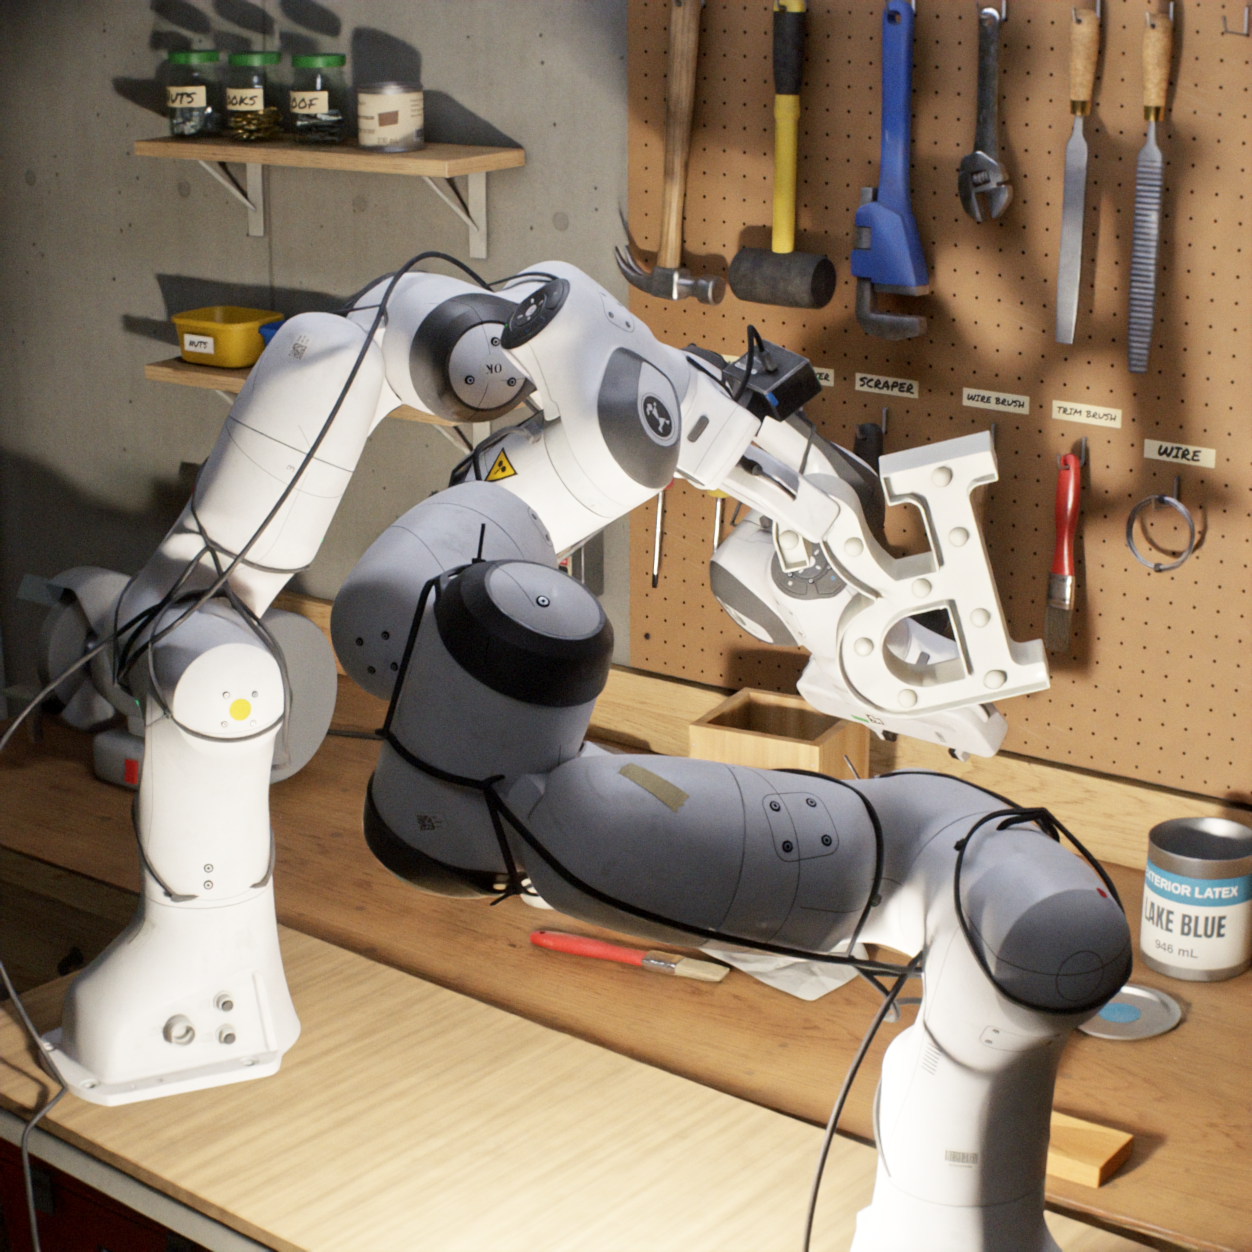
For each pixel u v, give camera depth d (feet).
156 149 9.508
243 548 6.006
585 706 4.602
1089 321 7.719
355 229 9.605
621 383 5.736
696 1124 6.256
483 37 8.990
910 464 6.356
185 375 9.717
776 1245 5.684
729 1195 5.909
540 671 4.479
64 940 8.492
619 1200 5.891
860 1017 7.101
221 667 6.051
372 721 9.610
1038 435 7.934
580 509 5.783
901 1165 5.020
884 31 7.735
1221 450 7.553
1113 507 7.833
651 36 8.443
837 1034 6.998
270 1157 6.091
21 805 8.748
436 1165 6.058
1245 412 7.472
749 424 5.964
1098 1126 6.318
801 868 4.582
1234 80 7.212
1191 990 7.229
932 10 7.767
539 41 8.842
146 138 10.188
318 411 6.215
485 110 9.070
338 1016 6.863
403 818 4.702
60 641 8.993
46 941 8.559
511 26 8.900
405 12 9.182
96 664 8.885
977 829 4.821
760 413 6.266
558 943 7.526
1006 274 7.855
